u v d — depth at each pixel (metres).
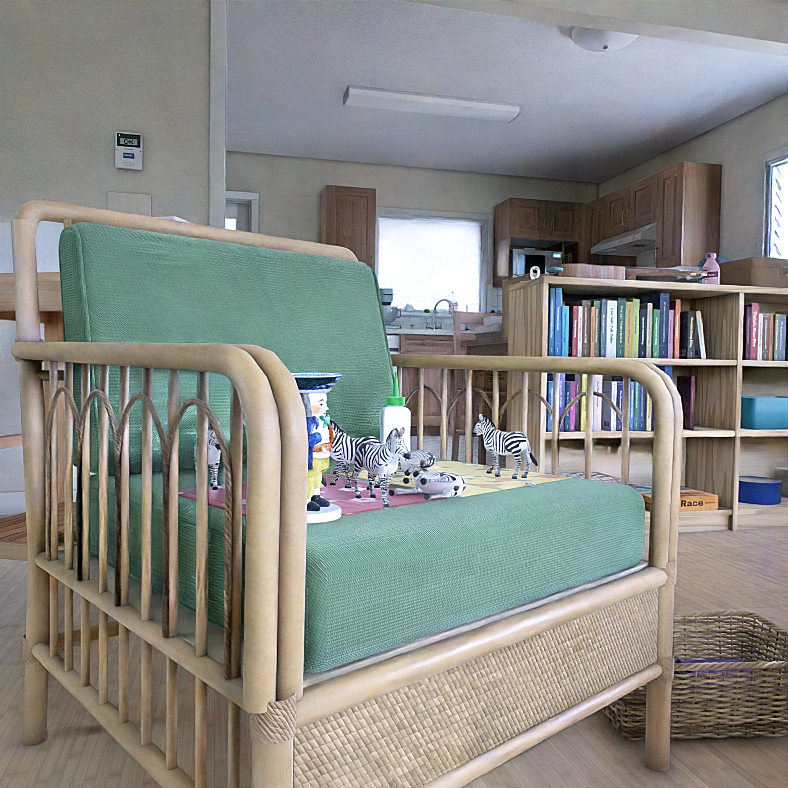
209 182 2.889
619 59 4.265
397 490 0.902
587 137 5.692
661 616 1.033
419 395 1.413
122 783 0.993
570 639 0.885
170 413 0.729
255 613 0.574
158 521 0.844
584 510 0.914
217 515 0.779
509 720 0.808
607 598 0.923
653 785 1.006
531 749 1.097
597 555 0.931
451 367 1.326
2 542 1.545
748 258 2.669
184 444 1.084
